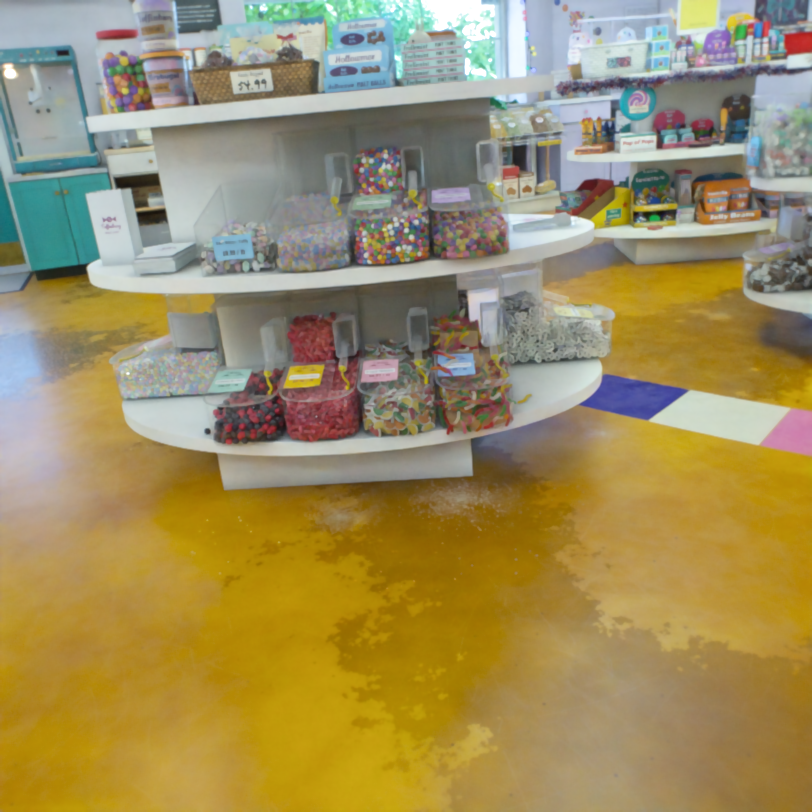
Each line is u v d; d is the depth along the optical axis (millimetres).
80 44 5807
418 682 1433
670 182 4558
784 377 2688
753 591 1599
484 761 1250
